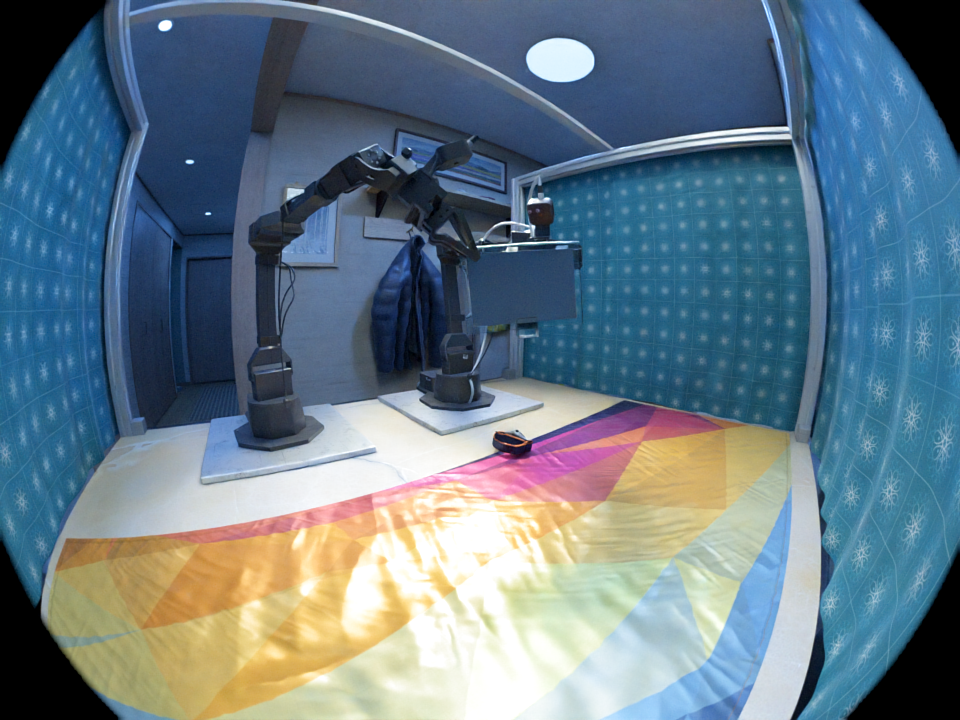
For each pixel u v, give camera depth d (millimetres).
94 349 370
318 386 1706
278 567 270
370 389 1913
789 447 513
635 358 982
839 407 328
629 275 979
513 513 426
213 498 364
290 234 569
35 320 143
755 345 680
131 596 128
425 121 1866
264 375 586
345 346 1787
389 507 430
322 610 227
